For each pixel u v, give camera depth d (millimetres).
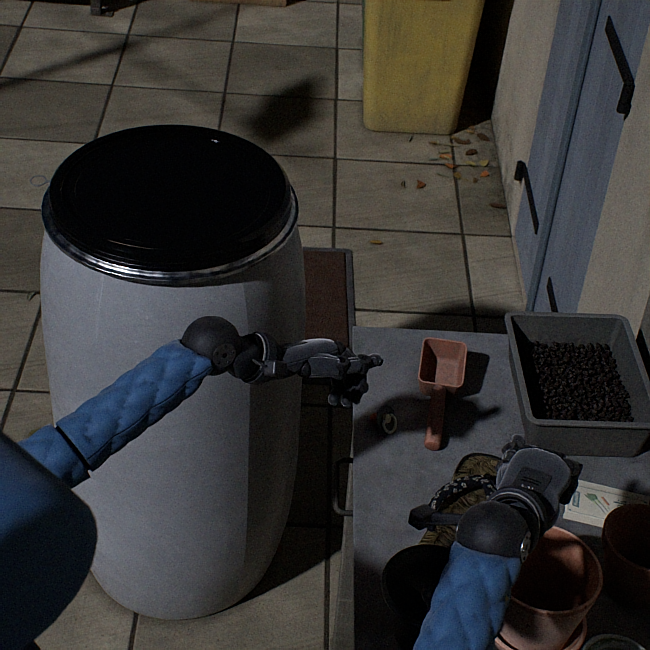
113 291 1979
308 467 2908
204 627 2531
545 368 1903
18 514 660
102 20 4726
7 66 4390
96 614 2543
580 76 2886
